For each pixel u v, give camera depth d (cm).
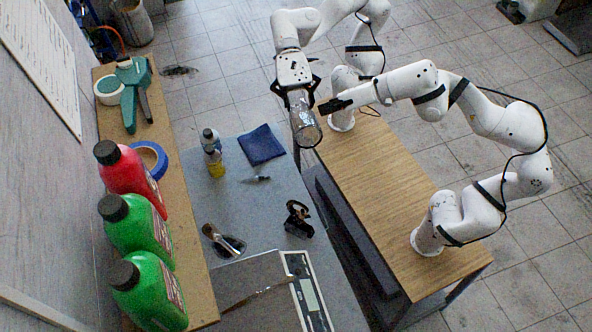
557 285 209.8
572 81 290.1
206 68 308.7
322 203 223.7
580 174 246.7
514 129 98.8
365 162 174.3
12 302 43.1
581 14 319.1
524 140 99.7
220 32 332.2
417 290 143.2
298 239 136.5
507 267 215.8
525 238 224.7
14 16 69.2
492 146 260.3
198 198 146.6
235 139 161.2
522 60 303.6
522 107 104.4
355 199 164.4
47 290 52.3
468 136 265.3
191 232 83.1
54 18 93.6
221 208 144.0
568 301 205.1
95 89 101.7
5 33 63.4
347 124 183.1
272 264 121.7
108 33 328.7
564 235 225.0
